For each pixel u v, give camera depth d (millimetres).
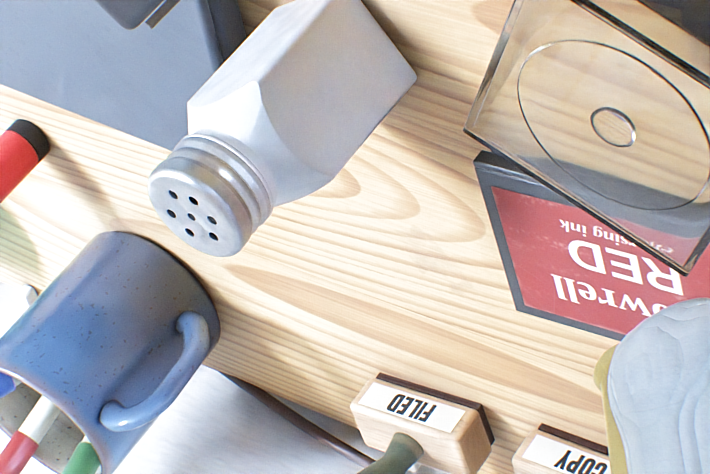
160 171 601
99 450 811
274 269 806
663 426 126
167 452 910
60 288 840
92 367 812
